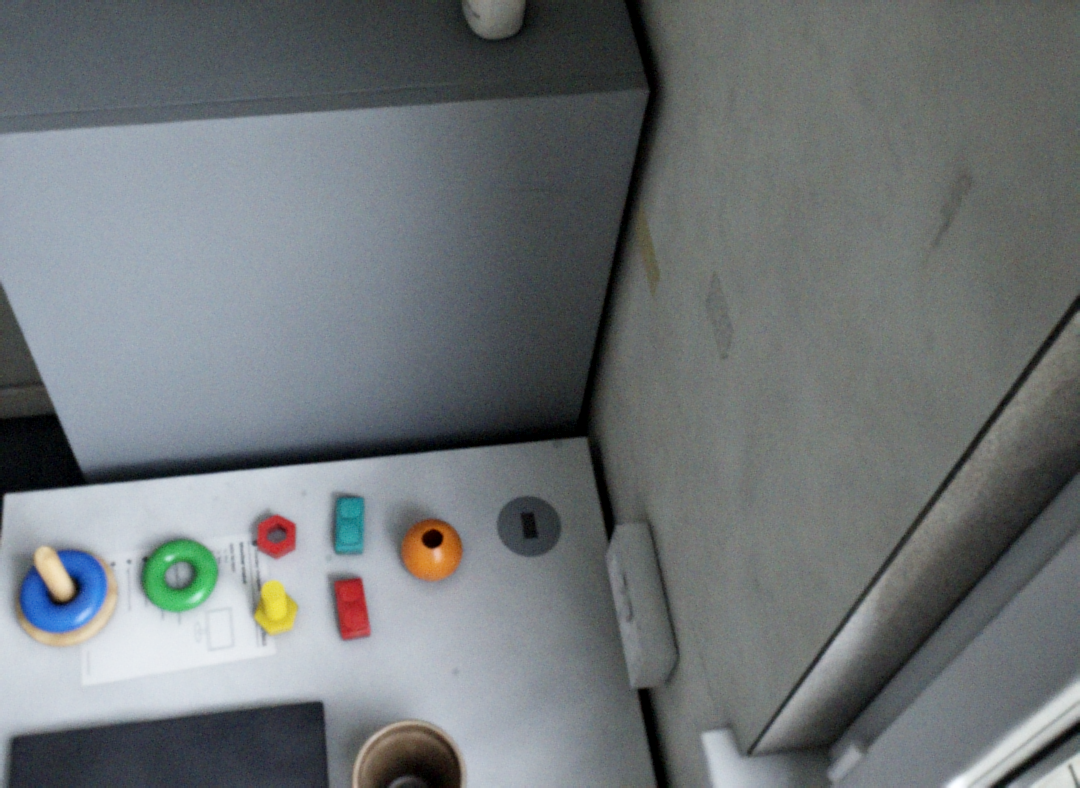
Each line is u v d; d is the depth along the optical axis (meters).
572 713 1.475
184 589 1.516
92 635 1.496
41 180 1.215
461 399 1.642
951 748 0.868
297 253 1.355
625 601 1.393
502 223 1.359
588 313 1.520
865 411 0.827
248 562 1.560
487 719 1.467
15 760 1.403
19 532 1.571
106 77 1.204
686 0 1.142
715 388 1.150
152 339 1.447
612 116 1.246
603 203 1.354
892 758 0.967
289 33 1.245
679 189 1.213
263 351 1.495
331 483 1.623
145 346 1.456
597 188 1.333
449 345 1.536
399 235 1.353
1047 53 0.590
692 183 1.169
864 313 0.816
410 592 1.548
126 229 1.288
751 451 1.063
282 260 1.361
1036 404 0.666
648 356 1.385
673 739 1.413
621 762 1.446
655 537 1.420
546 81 1.223
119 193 1.243
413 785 1.418
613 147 1.284
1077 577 0.701
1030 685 0.759
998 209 0.644
